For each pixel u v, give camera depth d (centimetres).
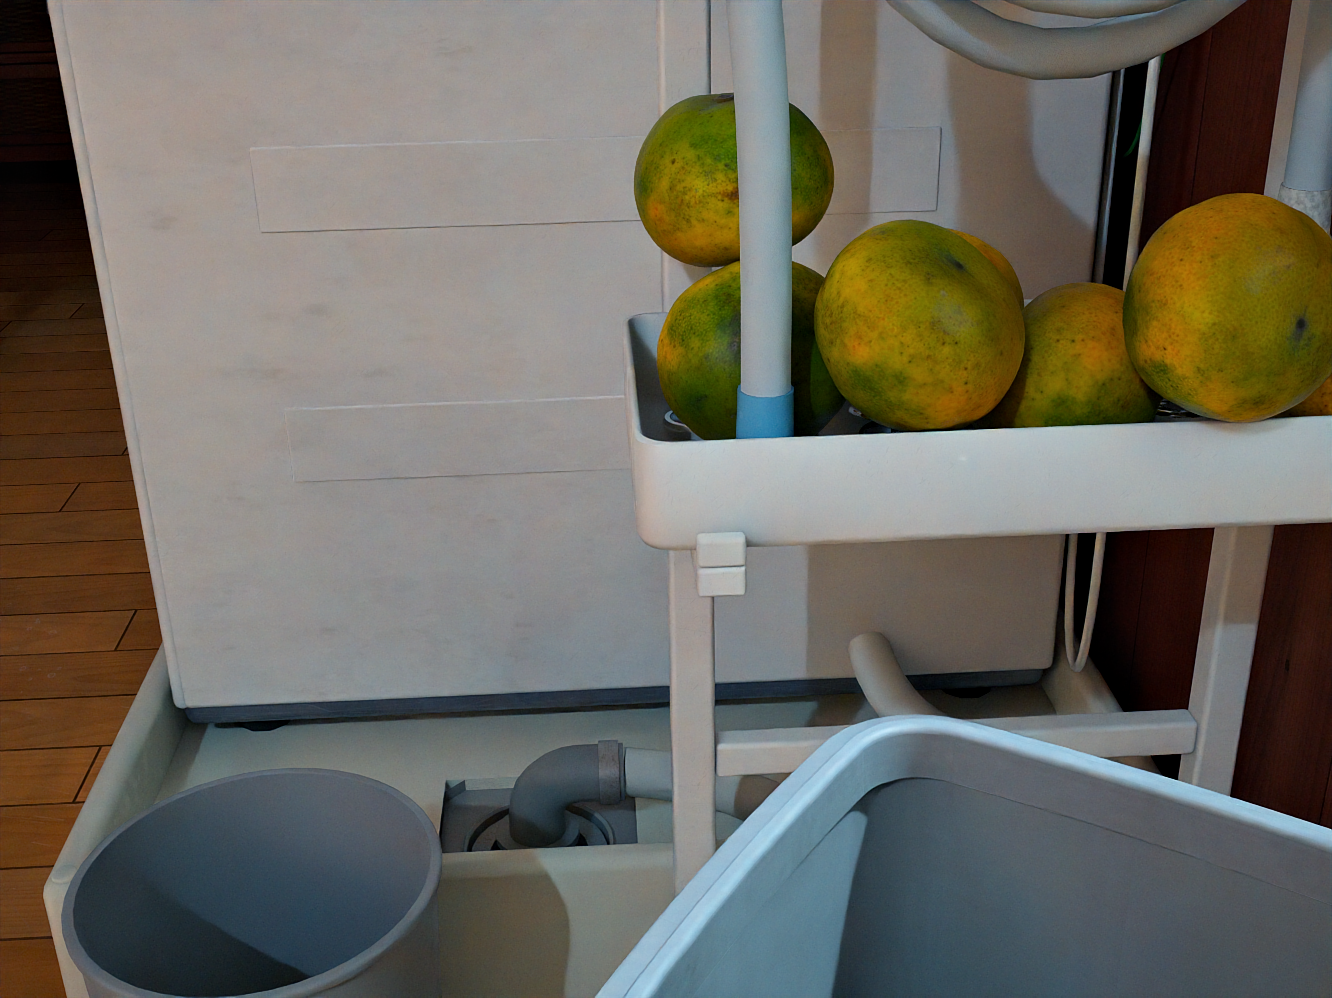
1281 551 81.6
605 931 86.9
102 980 64.8
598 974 88.2
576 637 101.7
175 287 90.3
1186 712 80.2
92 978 65.1
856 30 86.3
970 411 53.9
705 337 57.6
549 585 100.0
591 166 88.5
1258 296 50.5
